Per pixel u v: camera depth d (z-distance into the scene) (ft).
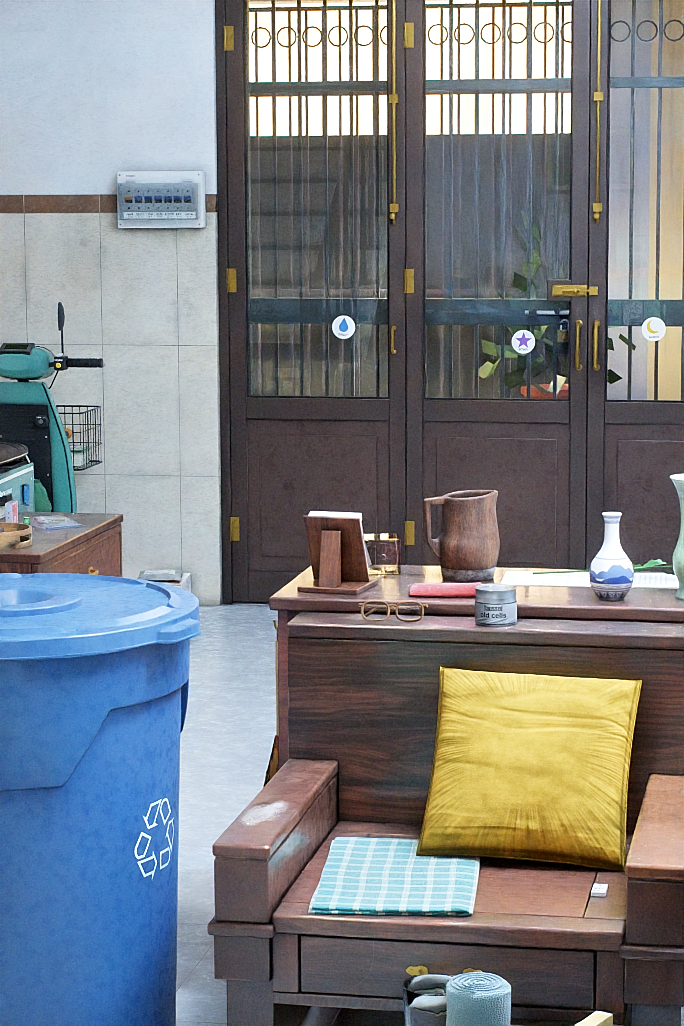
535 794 14.133
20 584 15.099
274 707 24.335
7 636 13.388
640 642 14.693
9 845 13.589
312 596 15.670
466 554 16.143
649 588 15.900
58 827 13.640
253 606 30.070
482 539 16.157
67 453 28.542
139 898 14.061
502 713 14.433
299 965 13.395
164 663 13.956
